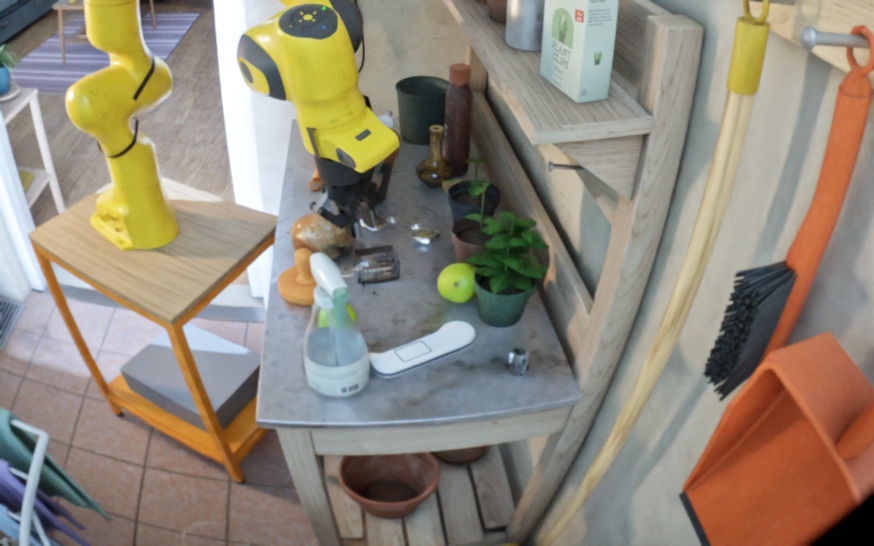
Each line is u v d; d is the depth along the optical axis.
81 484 0.922
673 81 0.539
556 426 0.673
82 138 3.061
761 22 0.365
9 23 4.539
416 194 1.178
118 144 1.077
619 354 0.634
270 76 0.743
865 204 0.286
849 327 0.262
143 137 1.151
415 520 0.881
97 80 1.045
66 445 1.065
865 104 0.269
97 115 1.017
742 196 0.450
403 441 0.650
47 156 2.211
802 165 0.370
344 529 0.844
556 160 0.970
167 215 1.186
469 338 0.752
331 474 1.025
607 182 0.573
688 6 0.568
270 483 1.136
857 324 0.254
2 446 0.340
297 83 0.718
